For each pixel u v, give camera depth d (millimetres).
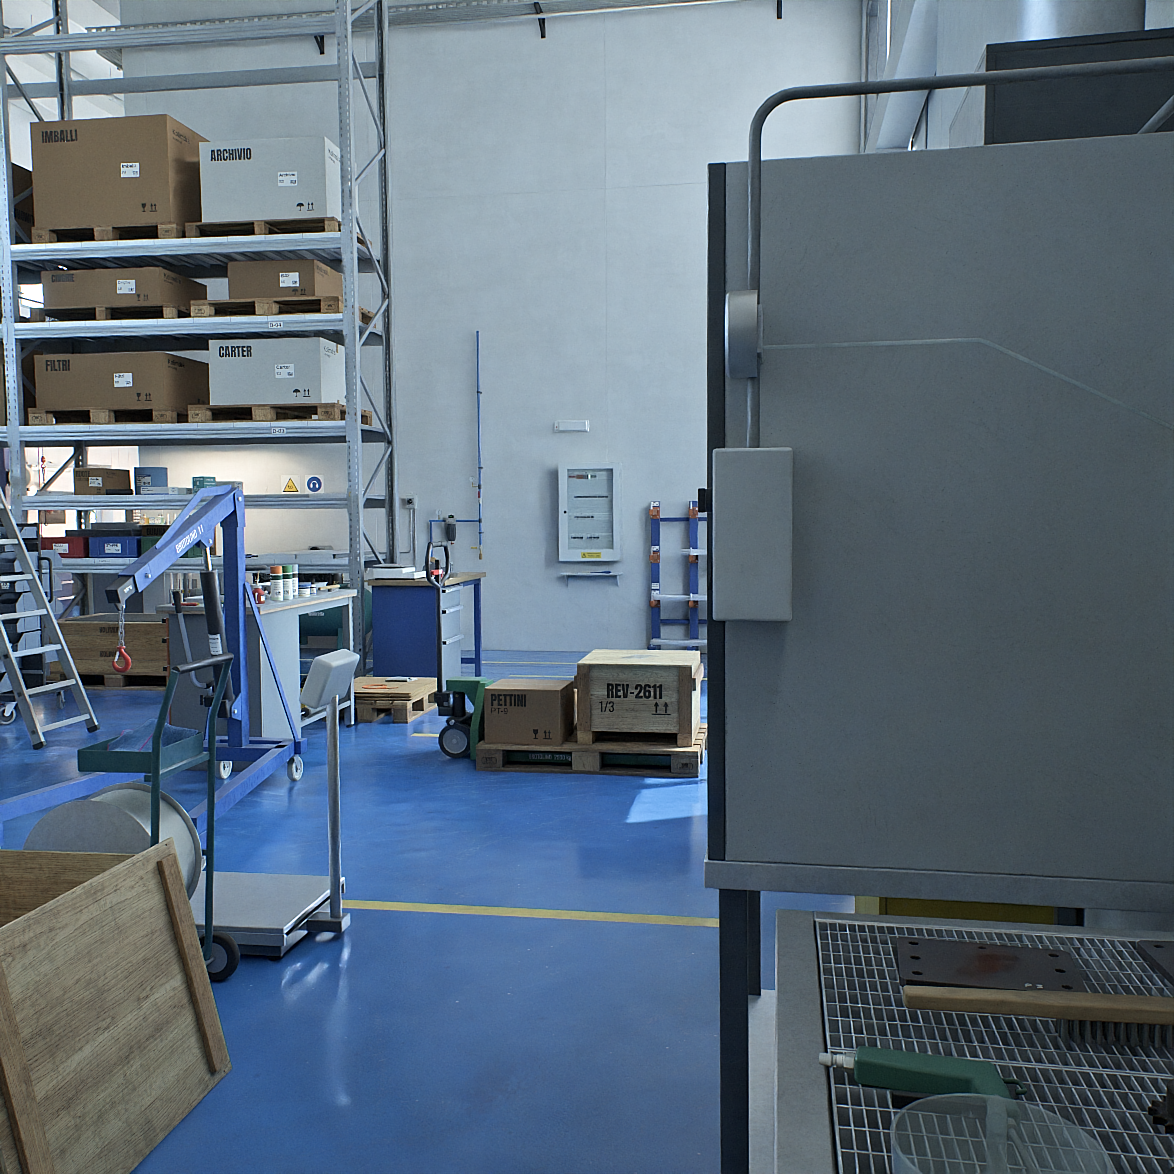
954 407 1514
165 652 9085
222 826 5126
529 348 11336
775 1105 951
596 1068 2873
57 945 2399
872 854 1567
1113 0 1916
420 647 8504
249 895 3834
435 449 11559
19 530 7873
